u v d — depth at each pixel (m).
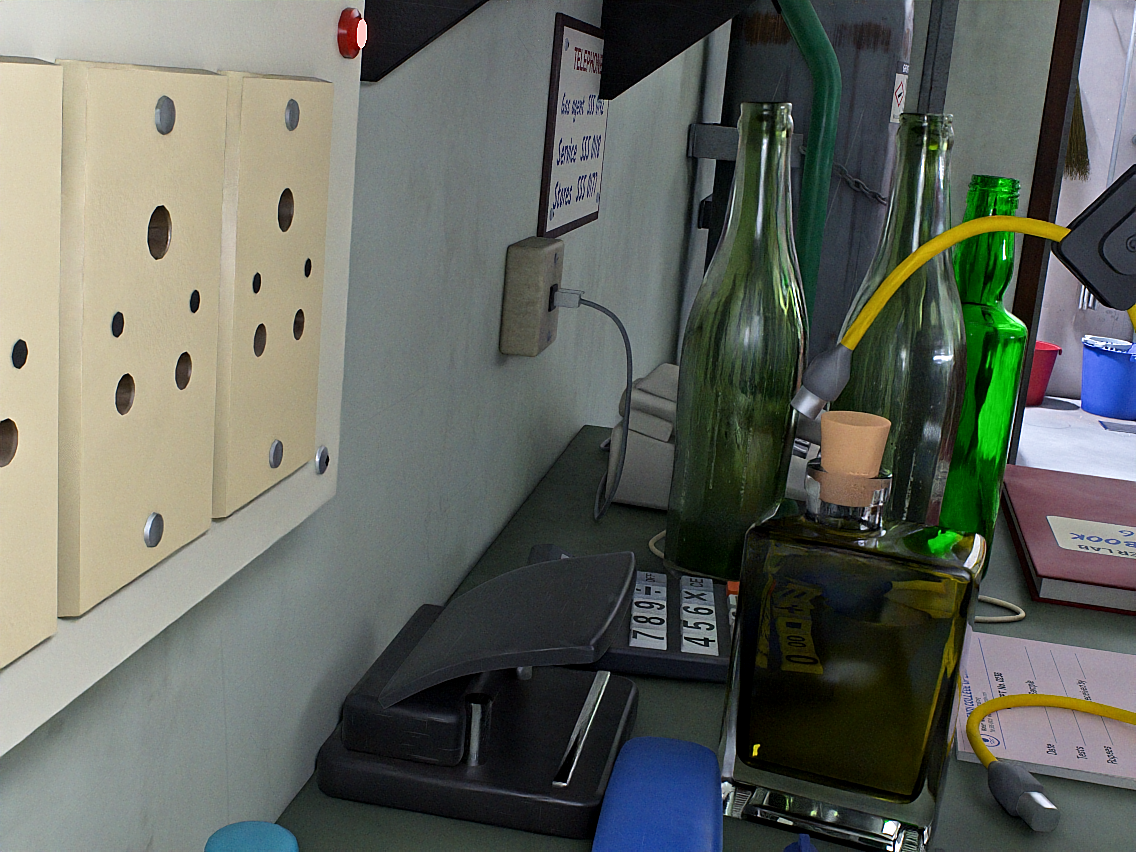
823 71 1.184
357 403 0.530
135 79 0.190
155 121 0.197
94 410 0.190
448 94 0.601
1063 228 0.474
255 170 0.235
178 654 0.393
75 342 0.185
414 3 0.448
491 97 0.679
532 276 0.756
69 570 0.192
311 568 0.500
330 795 0.501
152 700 0.380
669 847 0.375
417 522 0.642
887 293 0.489
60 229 0.181
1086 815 0.539
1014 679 0.656
